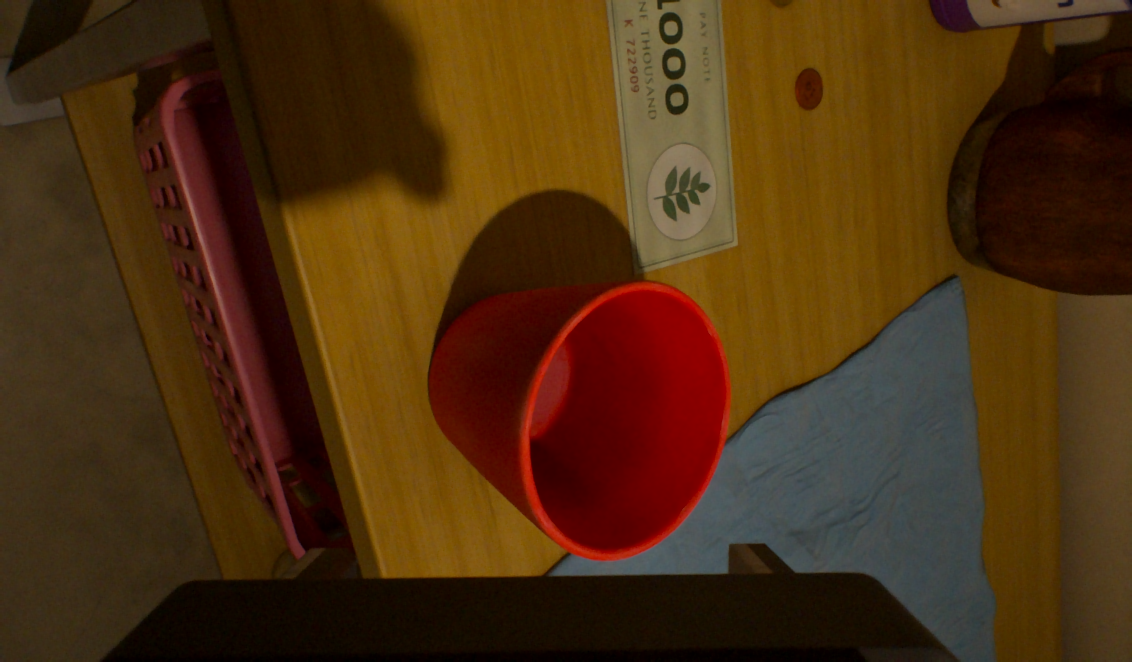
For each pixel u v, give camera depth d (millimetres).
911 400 632
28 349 1015
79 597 1083
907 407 631
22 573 1043
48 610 1065
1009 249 594
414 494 409
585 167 439
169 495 1128
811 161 537
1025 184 571
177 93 679
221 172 912
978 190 602
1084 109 565
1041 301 727
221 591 116
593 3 429
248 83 342
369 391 388
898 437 629
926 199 612
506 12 402
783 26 507
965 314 652
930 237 622
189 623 106
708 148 485
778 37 506
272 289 959
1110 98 566
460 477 422
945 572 695
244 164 924
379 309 386
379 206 379
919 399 638
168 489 1127
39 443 1035
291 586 117
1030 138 576
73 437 1055
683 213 481
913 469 645
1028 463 753
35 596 1055
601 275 455
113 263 1054
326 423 396
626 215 459
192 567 1158
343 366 380
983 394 694
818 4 521
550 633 103
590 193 443
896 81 575
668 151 468
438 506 417
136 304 888
